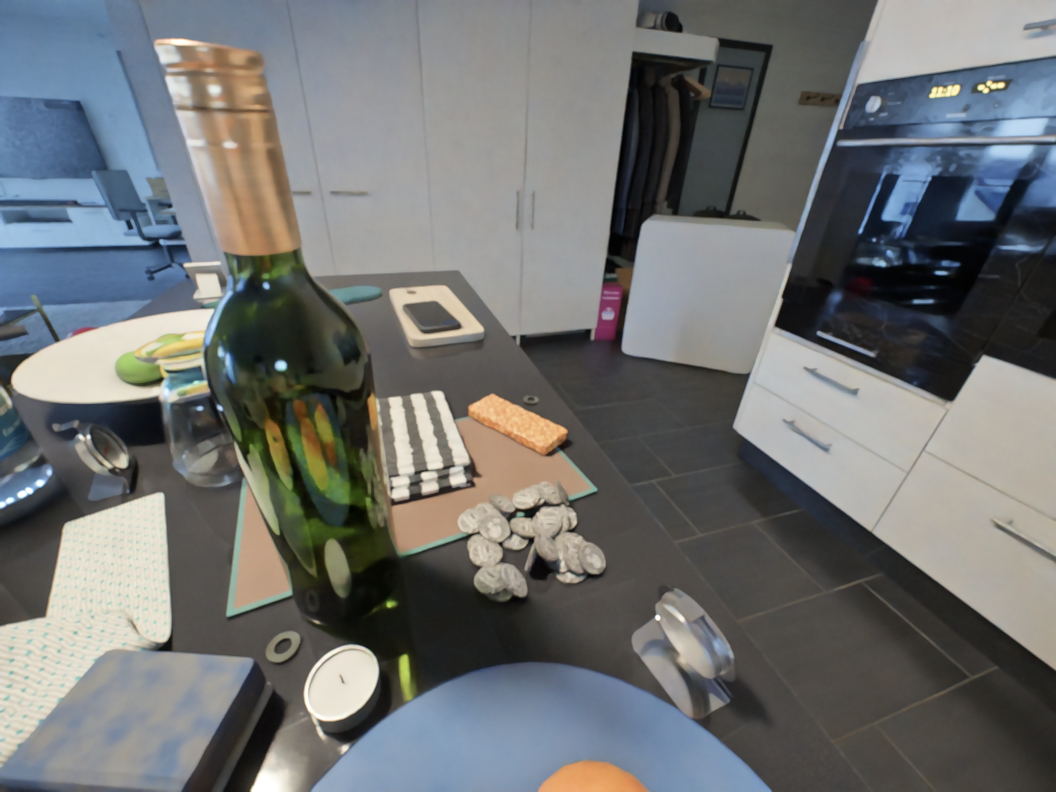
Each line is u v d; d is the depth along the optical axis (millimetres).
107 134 5211
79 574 311
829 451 1464
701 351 2721
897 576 1363
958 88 1036
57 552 331
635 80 2535
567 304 2930
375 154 2183
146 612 287
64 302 3577
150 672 224
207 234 2134
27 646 254
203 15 1771
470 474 413
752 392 1749
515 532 352
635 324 2801
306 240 2277
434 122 2192
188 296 909
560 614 297
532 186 2487
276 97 1963
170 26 1758
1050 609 995
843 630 1227
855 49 3272
